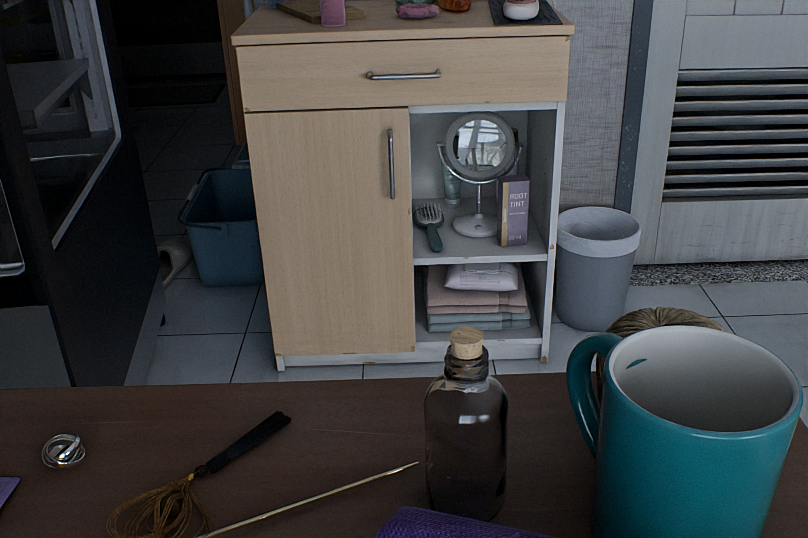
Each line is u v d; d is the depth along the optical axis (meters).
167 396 0.473
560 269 1.849
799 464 0.403
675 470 0.297
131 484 0.404
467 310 1.729
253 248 2.062
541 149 1.661
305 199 1.538
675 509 0.305
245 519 0.381
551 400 0.459
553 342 1.835
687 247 2.124
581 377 0.387
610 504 0.332
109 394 0.476
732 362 0.346
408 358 1.766
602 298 1.816
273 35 1.380
